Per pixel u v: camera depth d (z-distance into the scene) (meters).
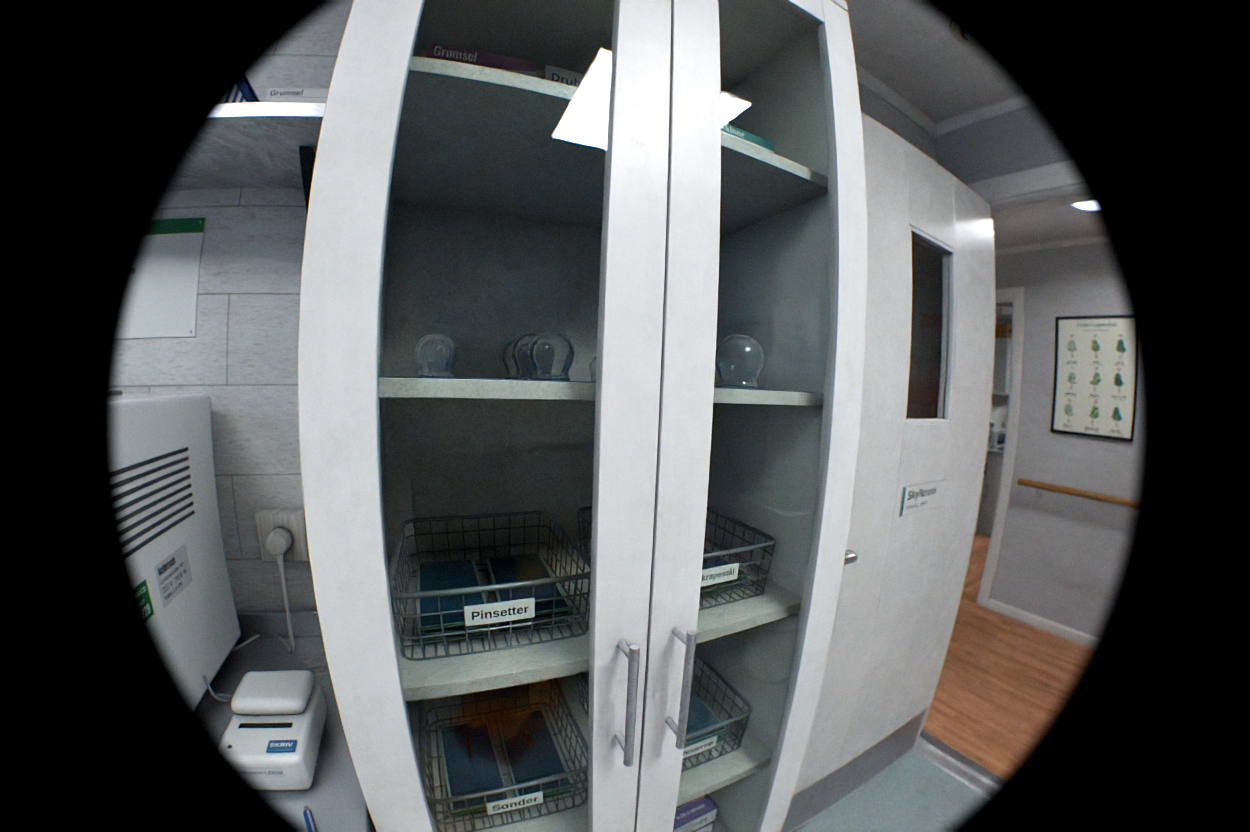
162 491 0.392
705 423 0.443
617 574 0.419
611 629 0.423
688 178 0.405
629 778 0.458
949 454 1.084
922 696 1.246
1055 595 1.943
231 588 0.557
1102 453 1.752
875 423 0.911
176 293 0.508
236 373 0.571
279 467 0.614
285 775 0.330
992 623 2.147
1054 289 1.969
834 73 0.481
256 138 0.407
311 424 0.295
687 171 0.404
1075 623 1.800
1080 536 1.845
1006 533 2.281
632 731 0.404
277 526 0.590
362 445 0.313
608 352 0.390
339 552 0.311
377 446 0.319
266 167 0.485
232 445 0.578
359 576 0.319
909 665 1.151
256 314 0.575
